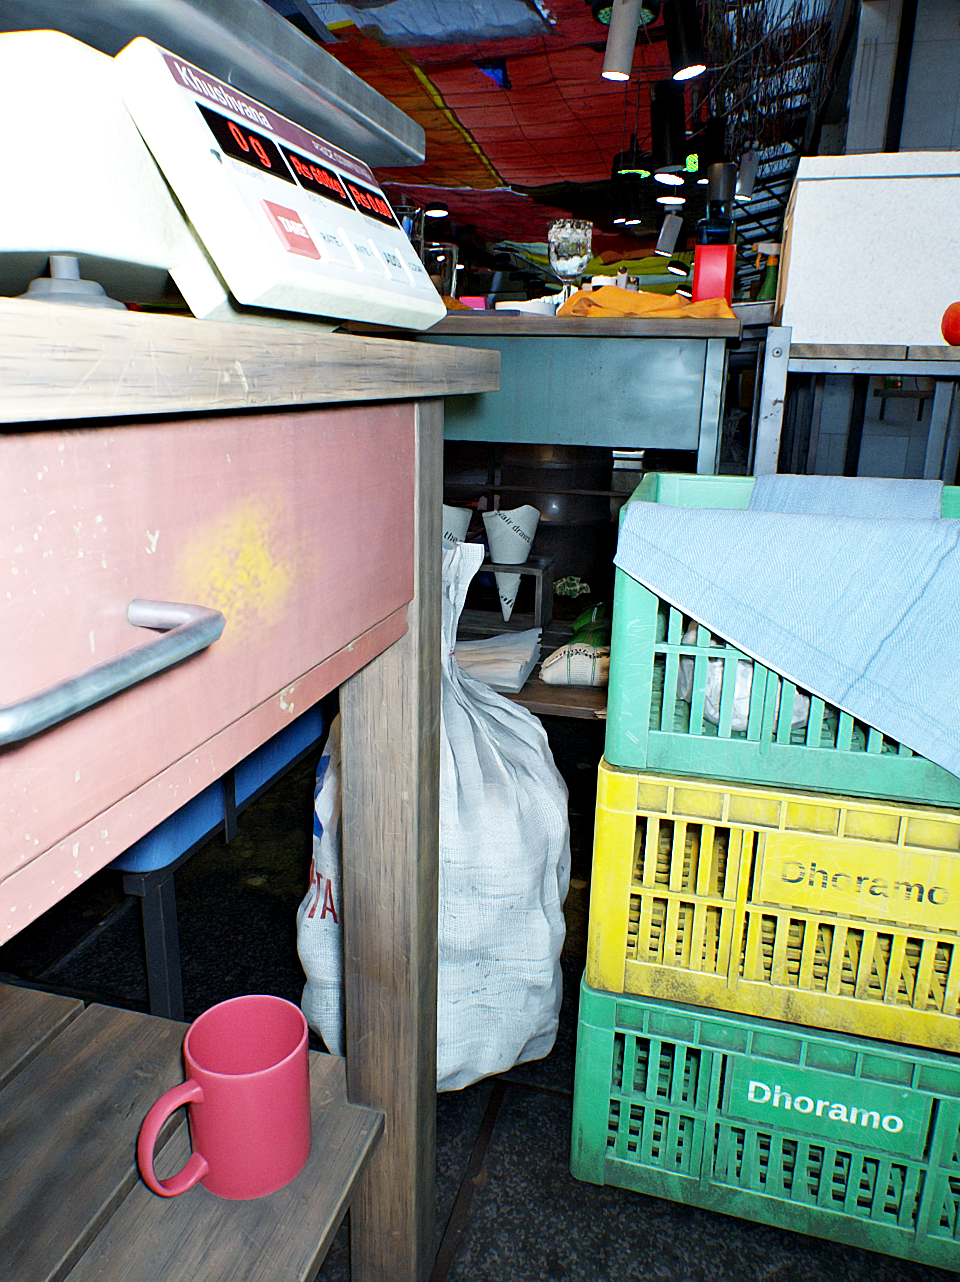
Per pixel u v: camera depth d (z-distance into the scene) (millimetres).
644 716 718
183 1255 570
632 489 4067
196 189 328
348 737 611
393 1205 705
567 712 1407
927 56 4317
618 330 1232
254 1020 663
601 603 1796
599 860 764
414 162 539
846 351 1171
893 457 4786
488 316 1273
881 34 4342
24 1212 596
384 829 622
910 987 799
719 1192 819
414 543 565
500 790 901
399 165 547
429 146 8281
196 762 350
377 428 484
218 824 1040
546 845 929
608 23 3984
